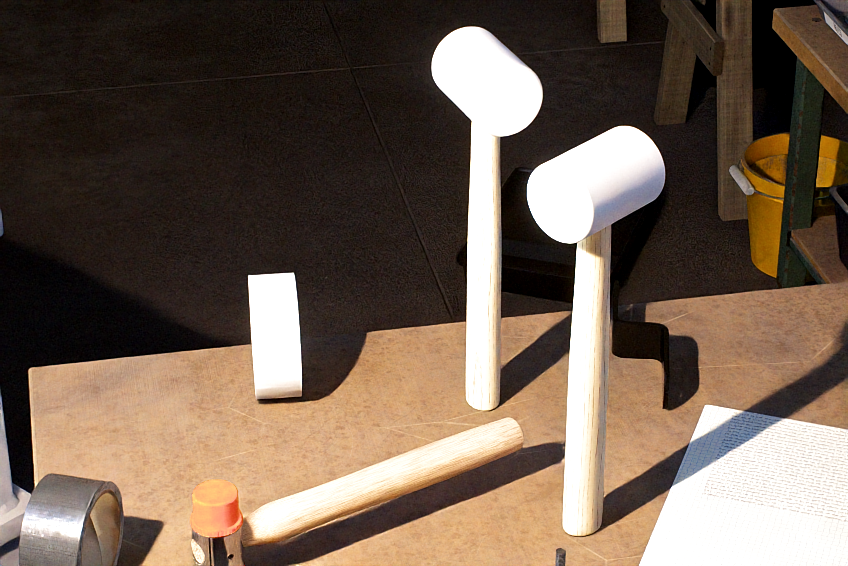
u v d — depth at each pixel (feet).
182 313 11.596
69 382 6.234
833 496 5.703
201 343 11.314
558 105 13.969
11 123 13.765
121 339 11.355
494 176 5.707
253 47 14.851
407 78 14.367
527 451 5.904
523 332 6.474
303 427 6.017
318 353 6.372
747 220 12.524
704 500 5.690
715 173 13.073
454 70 5.559
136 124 13.742
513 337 6.448
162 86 14.271
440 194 12.841
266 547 5.518
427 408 6.101
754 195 11.715
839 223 10.596
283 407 6.109
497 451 5.629
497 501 5.694
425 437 5.968
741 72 12.286
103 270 12.027
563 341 6.426
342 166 13.185
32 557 5.169
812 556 5.469
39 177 13.072
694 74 14.278
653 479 5.781
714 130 13.618
